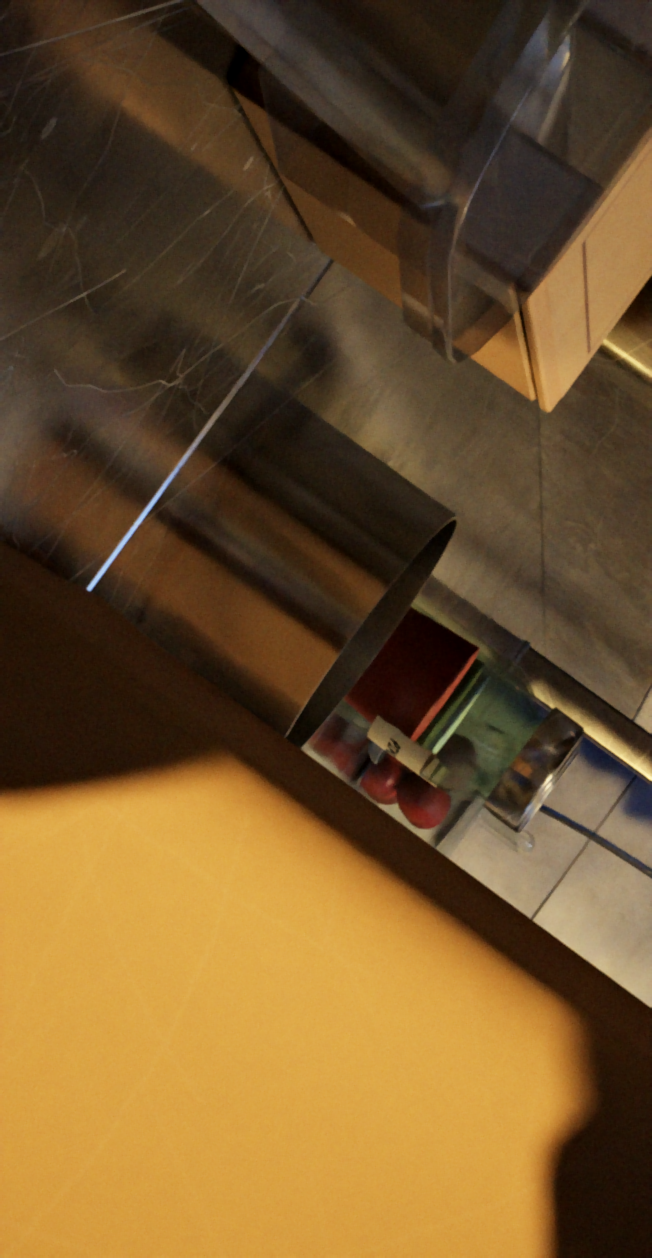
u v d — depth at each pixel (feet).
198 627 2.285
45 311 1.498
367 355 2.447
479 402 3.315
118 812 1.105
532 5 1.497
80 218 1.446
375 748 4.852
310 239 1.952
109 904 1.106
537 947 1.572
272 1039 1.097
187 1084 1.098
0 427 1.565
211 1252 1.092
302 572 2.264
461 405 3.193
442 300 1.764
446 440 3.273
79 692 1.112
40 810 1.110
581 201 1.491
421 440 3.088
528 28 1.497
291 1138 1.094
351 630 2.256
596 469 4.080
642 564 4.750
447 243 1.513
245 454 2.247
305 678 2.266
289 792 1.120
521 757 3.569
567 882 10.759
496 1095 1.085
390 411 2.763
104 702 1.112
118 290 1.599
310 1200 1.091
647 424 3.428
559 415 3.842
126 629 1.923
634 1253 1.078
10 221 1.349
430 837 9.479
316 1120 1.094
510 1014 1.089
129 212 1.517
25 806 1.111
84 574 2.004
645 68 1.491
